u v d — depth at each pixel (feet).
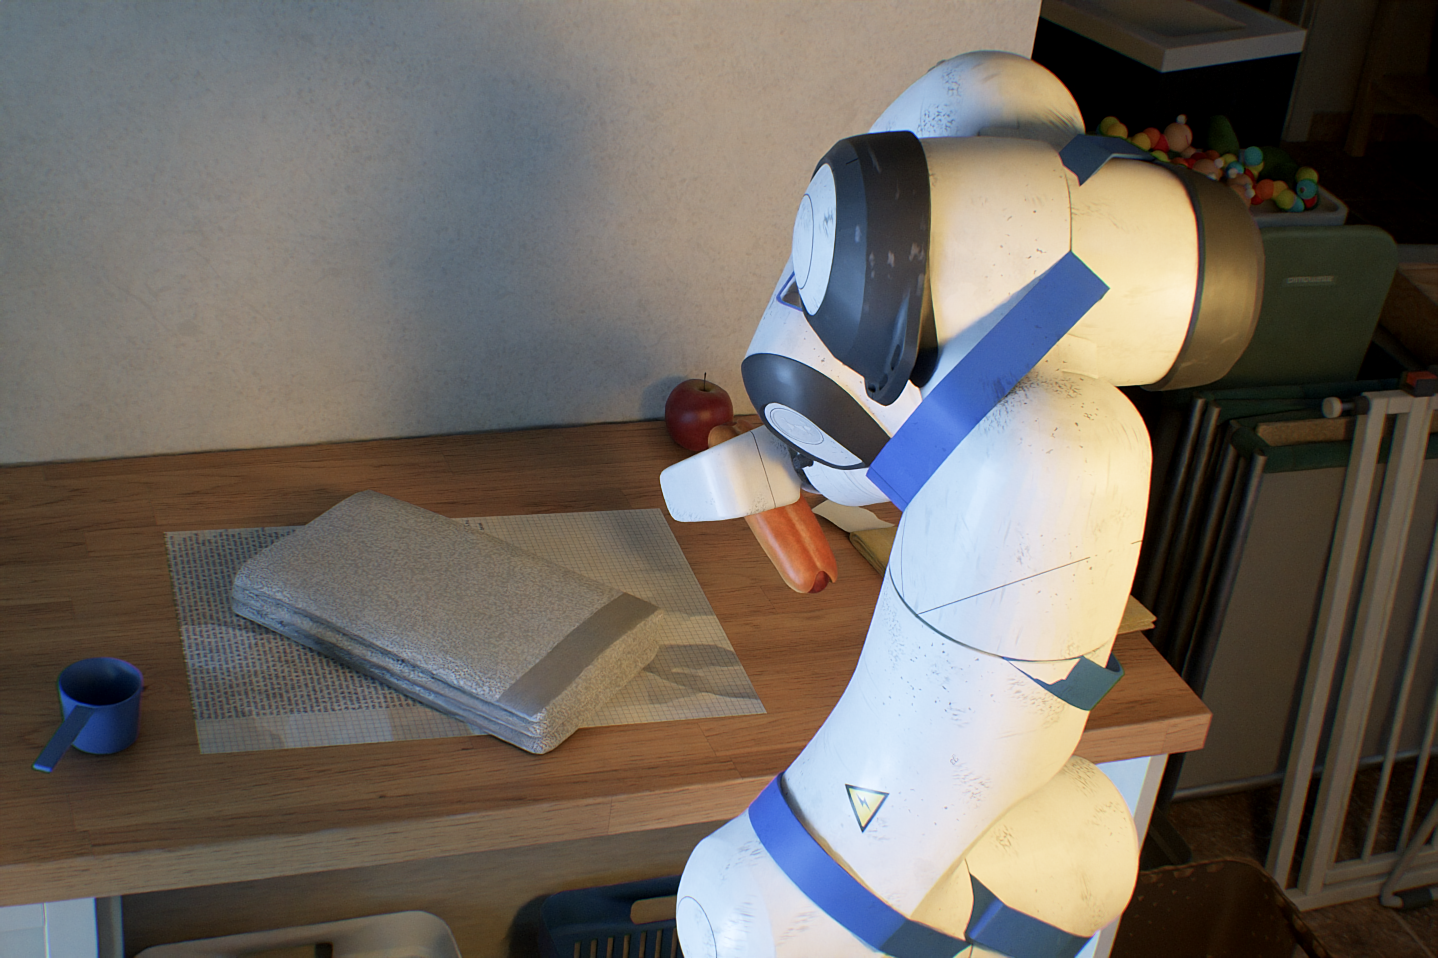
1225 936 8.519
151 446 6.157
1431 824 9.131
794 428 4.546
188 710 5.135
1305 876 9.475
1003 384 3.105
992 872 3.548
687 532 6.126
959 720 3.255
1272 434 8.742
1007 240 3.128
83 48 5.503
